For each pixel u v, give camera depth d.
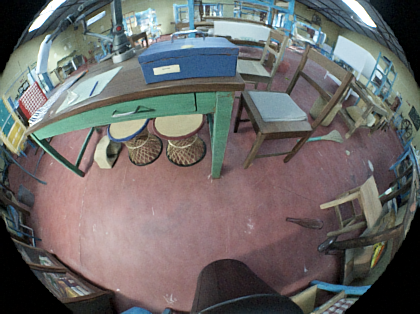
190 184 0.931
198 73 0.327
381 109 0.622
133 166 1.007
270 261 0.581
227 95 0.376
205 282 0.357
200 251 0.656
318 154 1.061
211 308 0.150
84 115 0.371
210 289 0.274
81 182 0.876
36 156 0.992
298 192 0.861
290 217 0.755
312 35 4.070
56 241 0.428
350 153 1.050
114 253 0.573
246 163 0.923
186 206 0.837
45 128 0.355
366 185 0.396
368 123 1.095
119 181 0.921
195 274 0.555
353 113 1.095
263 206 0.824
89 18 2.977
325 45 4.170
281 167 0.998
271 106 0.747
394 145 1.109
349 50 1.197
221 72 0.330
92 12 2.679
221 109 0.421
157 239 0.690
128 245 0.635
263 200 0.849
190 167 1.011
